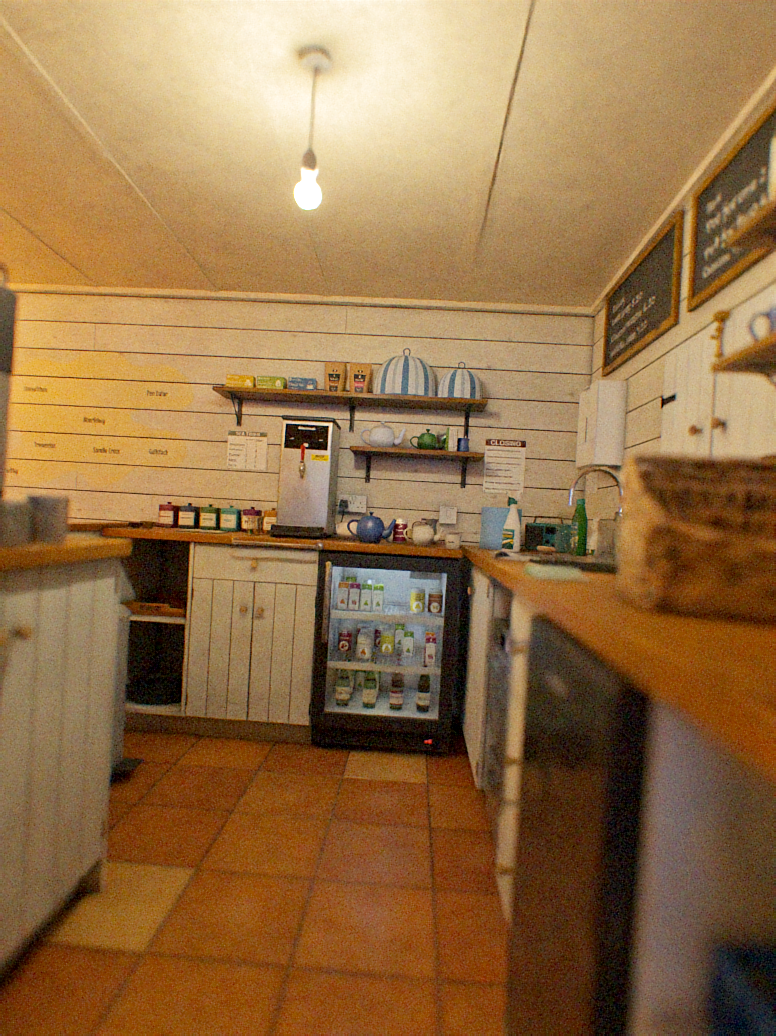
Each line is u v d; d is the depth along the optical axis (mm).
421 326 3140
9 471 3230
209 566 2598
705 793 623
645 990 625
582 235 2366
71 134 1918
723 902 622
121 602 2764
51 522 1243
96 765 1479
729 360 1234
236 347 3180
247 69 1594
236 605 2593
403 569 2538
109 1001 1200
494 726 1921
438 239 2471
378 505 3149
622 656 675
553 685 920
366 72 1591
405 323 3143
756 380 1535
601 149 1843
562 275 2729
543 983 865
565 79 1572
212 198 2258
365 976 1312
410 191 2137
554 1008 800
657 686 576
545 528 2844
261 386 3031
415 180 2068
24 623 1169
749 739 417
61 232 2594
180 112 1789
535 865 962
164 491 3195
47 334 3222
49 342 3221
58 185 2222
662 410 2160
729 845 622
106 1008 1183
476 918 1531
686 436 1924
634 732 653
